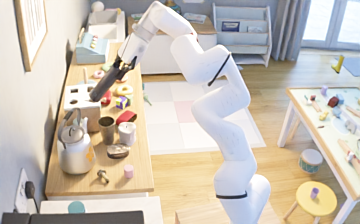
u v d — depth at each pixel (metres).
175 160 2.370
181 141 2.521
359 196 1.509
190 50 0.951
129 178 1.220
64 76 1.779
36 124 1.166
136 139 1.393
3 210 0.751
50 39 1.427
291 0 3.305
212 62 0.917
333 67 3.673
